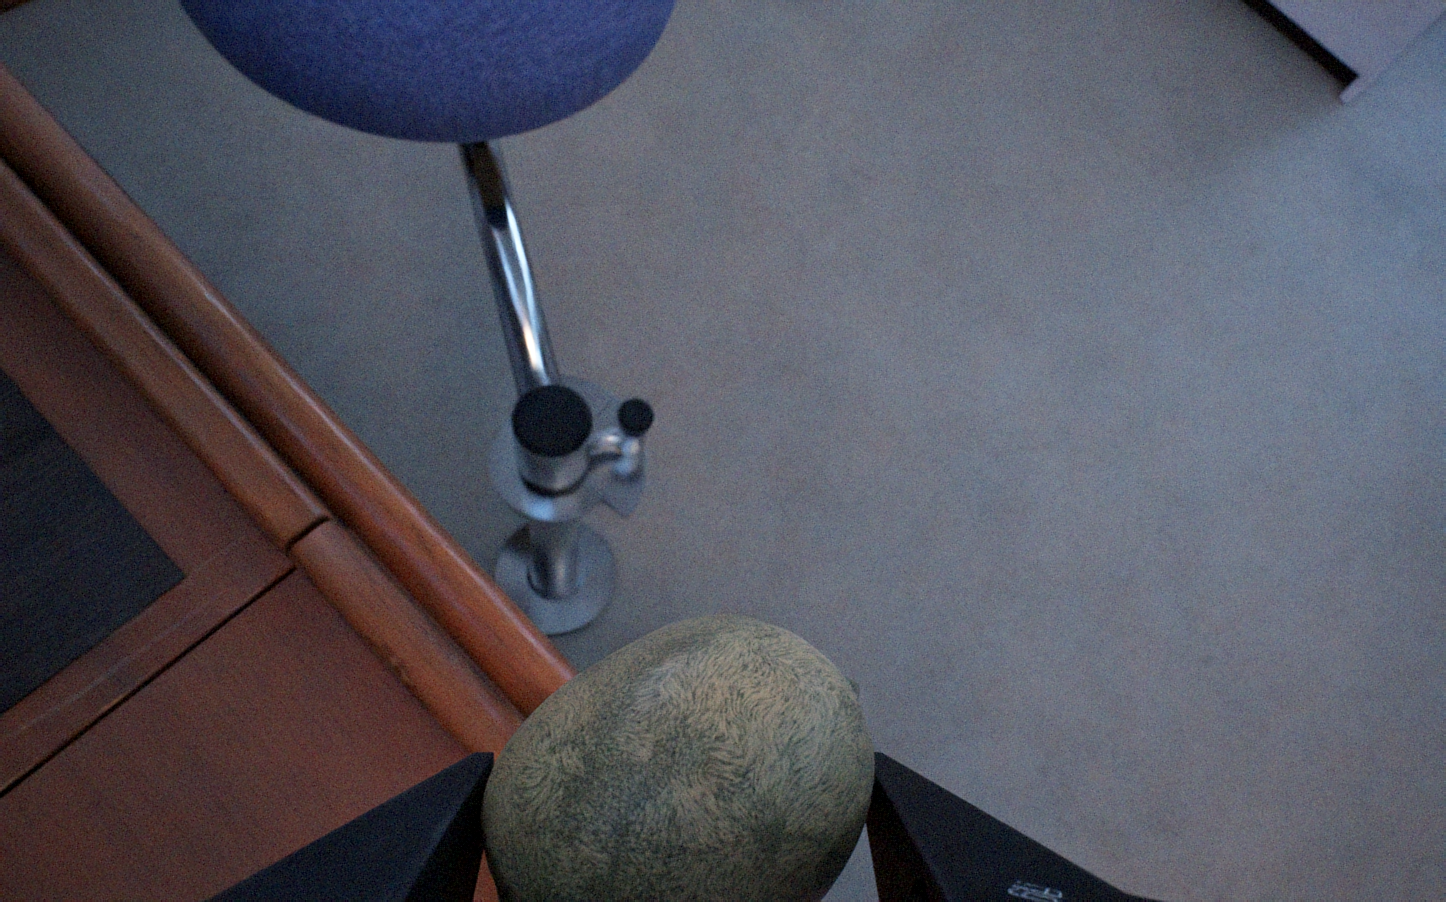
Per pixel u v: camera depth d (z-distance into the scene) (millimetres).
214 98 1349
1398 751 1284
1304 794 1247
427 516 354
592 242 1361
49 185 370
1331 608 1338
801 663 114
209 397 328
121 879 299
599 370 1299
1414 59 1705
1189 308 1468
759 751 107
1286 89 1640
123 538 330
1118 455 1369
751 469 1284
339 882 94
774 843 106
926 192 1469
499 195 842
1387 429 1446
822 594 1242
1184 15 1662
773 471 1287
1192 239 1511
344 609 312
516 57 728
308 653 328
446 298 1302
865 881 1137
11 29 1339
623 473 841
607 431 815
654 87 1461
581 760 108
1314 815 1240
